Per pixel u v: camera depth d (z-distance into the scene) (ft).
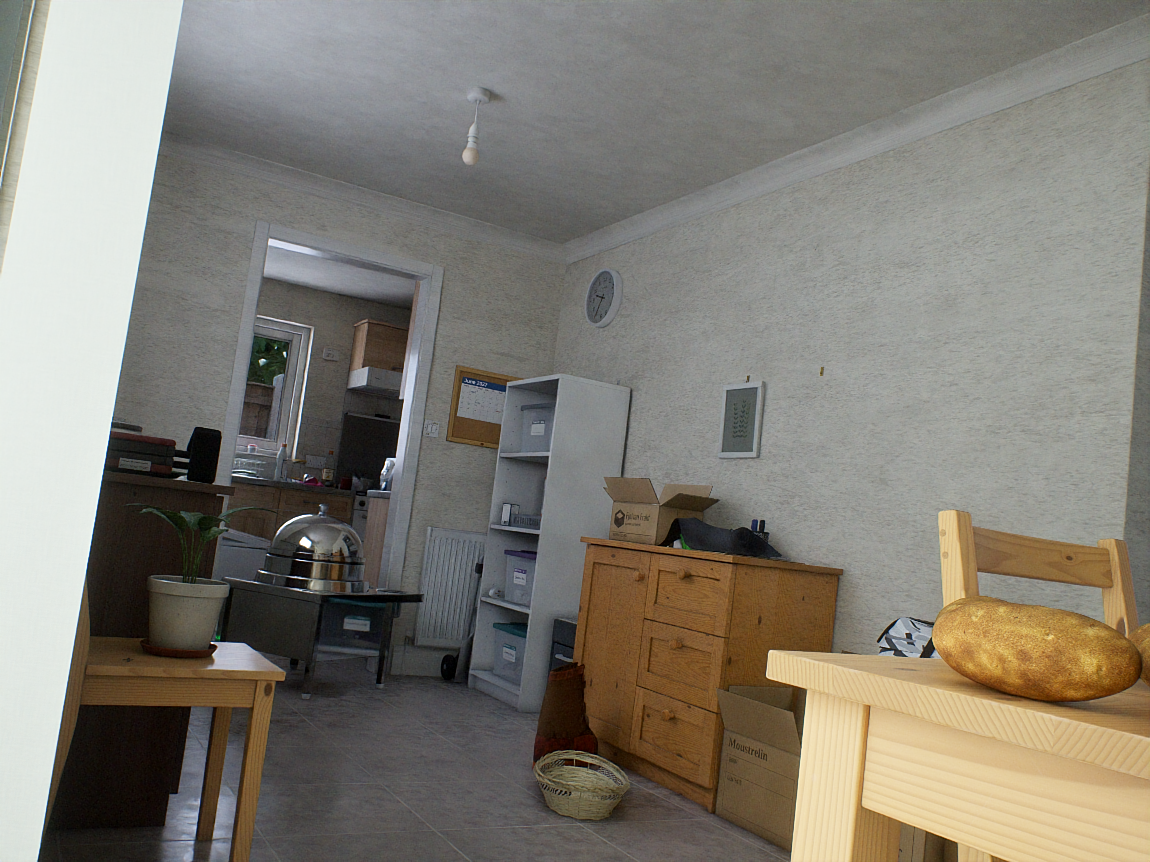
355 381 23.965
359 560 14.521
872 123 11.486
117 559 7.693
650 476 14.786
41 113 3.310
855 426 11.338
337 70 11.866
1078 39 9.253
